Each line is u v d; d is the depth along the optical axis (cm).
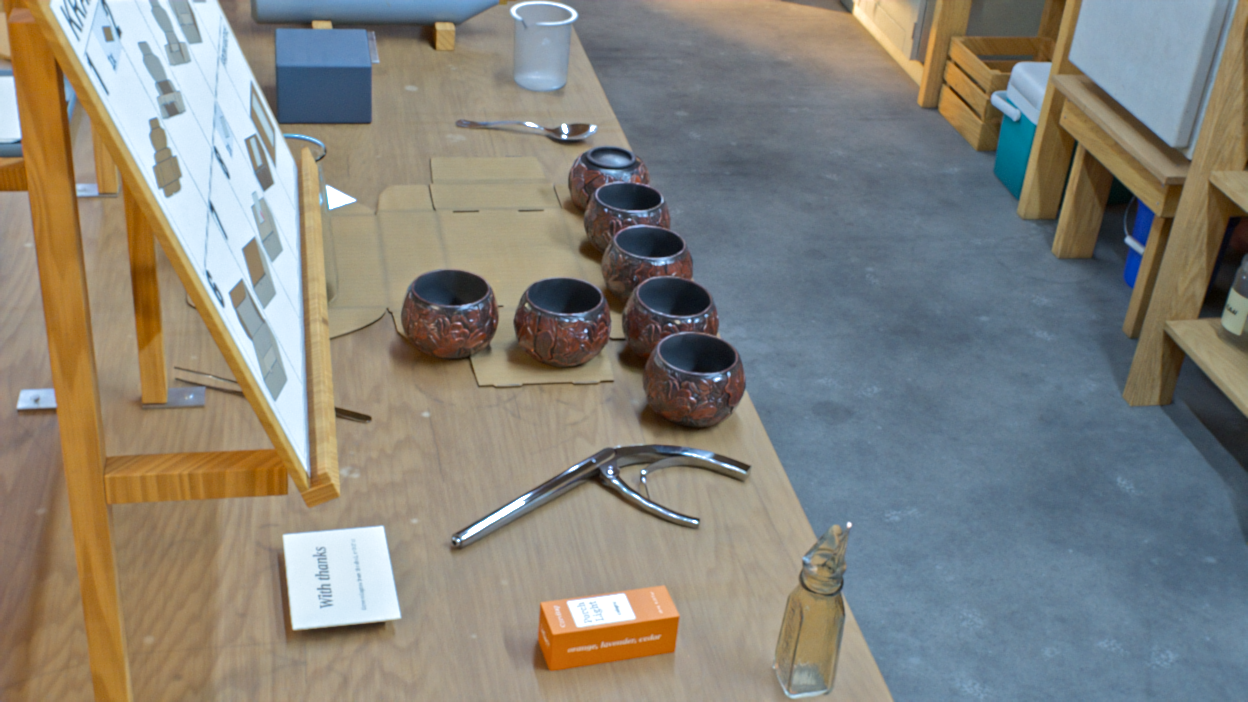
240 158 103.0
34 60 73.5
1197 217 290.8
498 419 133.1
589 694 105.6
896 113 437.1
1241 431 307.7
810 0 516.9
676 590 115.7
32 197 77.0
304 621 107.6
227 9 213.3
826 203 382.6
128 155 76.4
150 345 127.5
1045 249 370.5
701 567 118.2
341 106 182.1
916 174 402.1
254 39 204.5
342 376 136.9
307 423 93.5
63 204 77.5
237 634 107.8
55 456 123.5
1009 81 409.4
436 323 136.5
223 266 87.1
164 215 78.9
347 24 206.2
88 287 146.4
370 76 180.9
